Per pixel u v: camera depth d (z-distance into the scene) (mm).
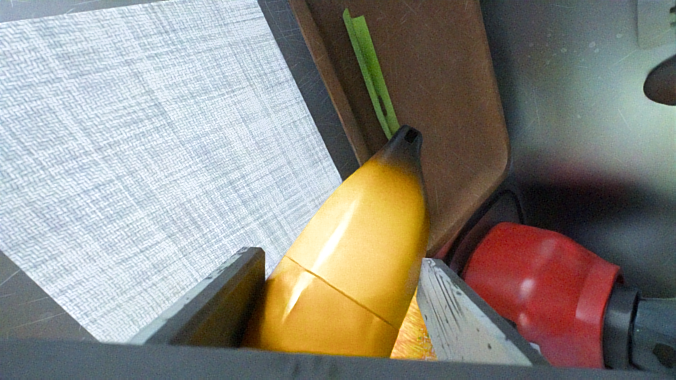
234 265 75
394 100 277
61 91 140
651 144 303
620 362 259
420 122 302
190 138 175
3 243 131
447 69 327
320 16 222
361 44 248
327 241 83
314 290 75
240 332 72
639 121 300
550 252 317
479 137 377
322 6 224
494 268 331
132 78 156
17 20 131
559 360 290
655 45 247
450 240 353
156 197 165
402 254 84
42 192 137
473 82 361
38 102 135
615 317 262
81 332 149
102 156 150
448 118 333
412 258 87
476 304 63
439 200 329
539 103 370
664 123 286
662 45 244
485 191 363
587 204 390
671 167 300
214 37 180
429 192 317
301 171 222
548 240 333
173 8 166
